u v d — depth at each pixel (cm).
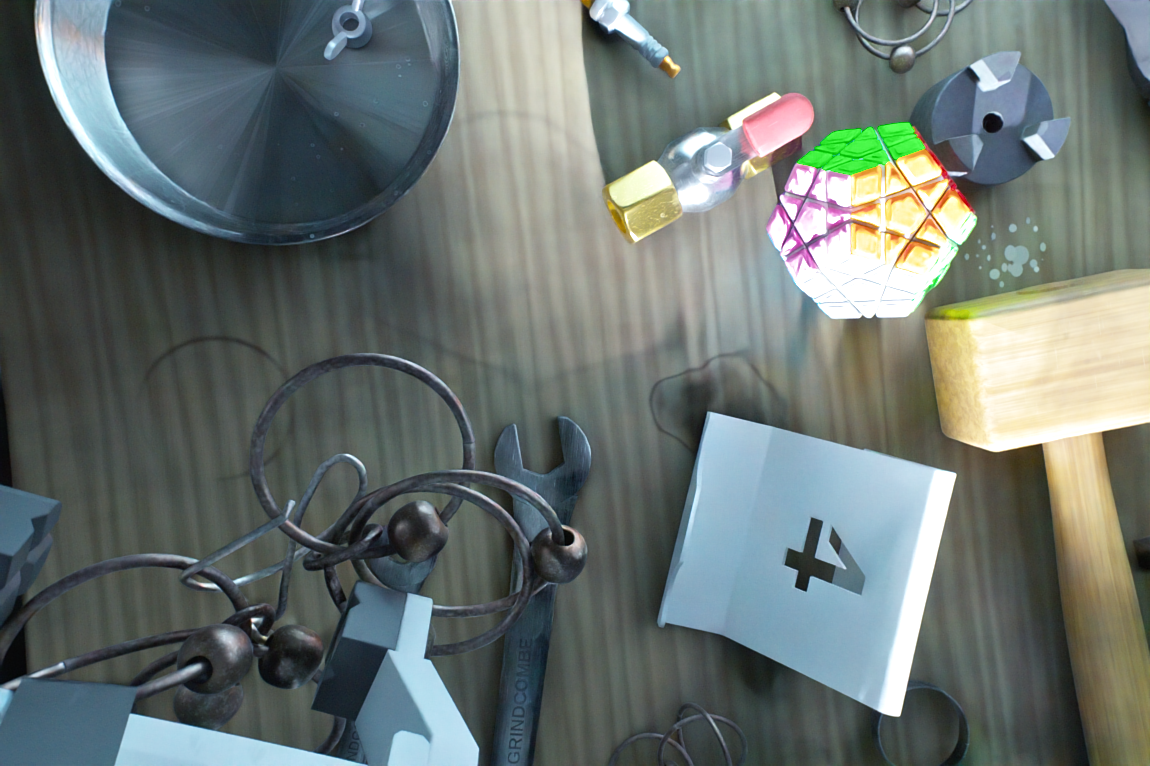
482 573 44.8
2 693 13.0
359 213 40.4
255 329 43.2
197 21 41.3
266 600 43.7
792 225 41.7
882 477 41.6
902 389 46.6
